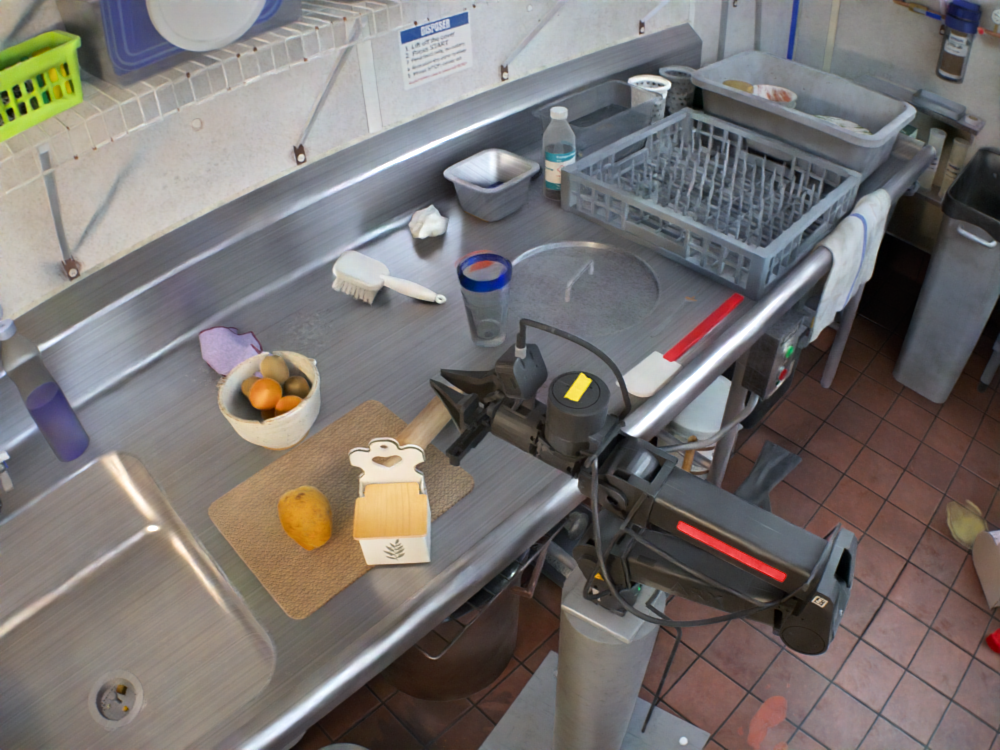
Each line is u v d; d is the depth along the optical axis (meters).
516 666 1.709
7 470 1.010
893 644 1.651
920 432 2.178
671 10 1.982
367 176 1.447
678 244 1.400
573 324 1.306
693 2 2.034
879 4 2.266
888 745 1.453
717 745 1.518
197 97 1.154
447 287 1.391
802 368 2.427
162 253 1.226
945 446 2.125
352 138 1.448
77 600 1.135
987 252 1.823
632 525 0.833
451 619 1.272
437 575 0.867
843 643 1.675
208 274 1.286
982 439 2.133
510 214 1.579
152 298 1.220
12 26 0.851
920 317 2.142
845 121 1.773
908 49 2.282
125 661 1.056
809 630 0.662
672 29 2.011
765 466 2.109
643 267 1.432
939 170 2.454
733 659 1.679
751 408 1.556
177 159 1.188
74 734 0.950
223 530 0.989
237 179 1.302
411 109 1.518
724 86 1.679
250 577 0.936
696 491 0.710
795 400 2.317
